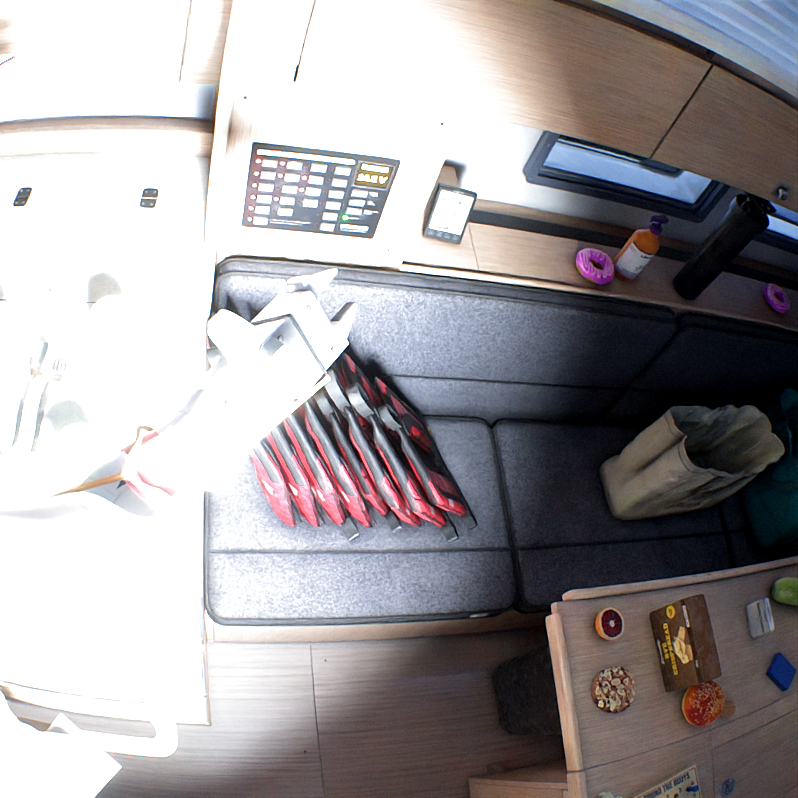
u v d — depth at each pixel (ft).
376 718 5.443
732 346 5.242
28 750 0.994
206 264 3.739
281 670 5.444
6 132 3.661
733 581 4.452
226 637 5.164
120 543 1.225
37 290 3.382
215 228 3.660
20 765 0.892
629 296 4.884
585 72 2.942
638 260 4.809
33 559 0.950
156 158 4.176
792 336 5.428
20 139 3.742
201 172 4.214
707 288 5.379
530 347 4.908
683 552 5.488
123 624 2.539
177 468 1.565
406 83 2.957
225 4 3.017
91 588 1.108
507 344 4.839
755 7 1.848
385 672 5.700
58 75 3.144
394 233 4.011
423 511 3.605
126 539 1.256
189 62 3.338
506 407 5.636
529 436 5.664
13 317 3.247
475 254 4.674
